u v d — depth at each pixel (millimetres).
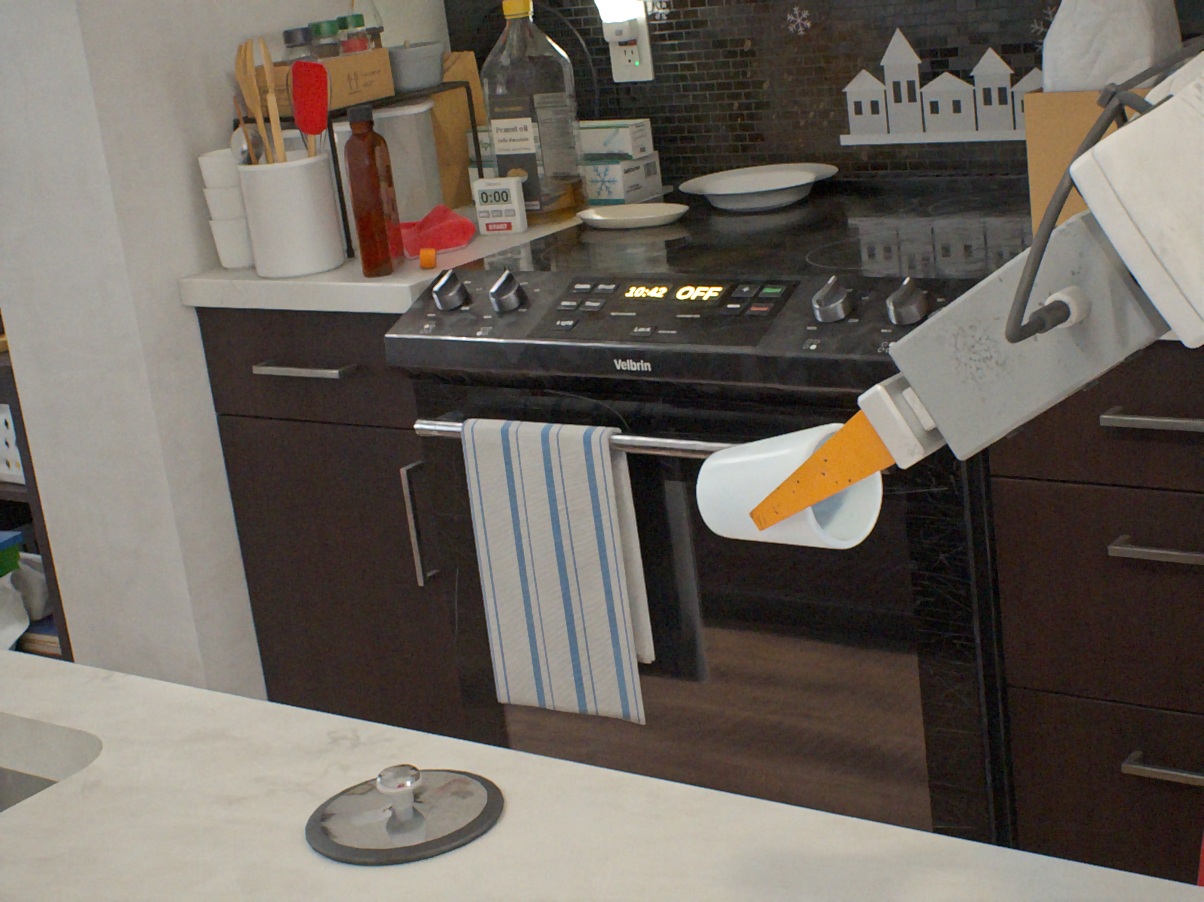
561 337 2348
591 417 2392
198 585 2867
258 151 2700
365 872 1010
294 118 2687
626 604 2355
